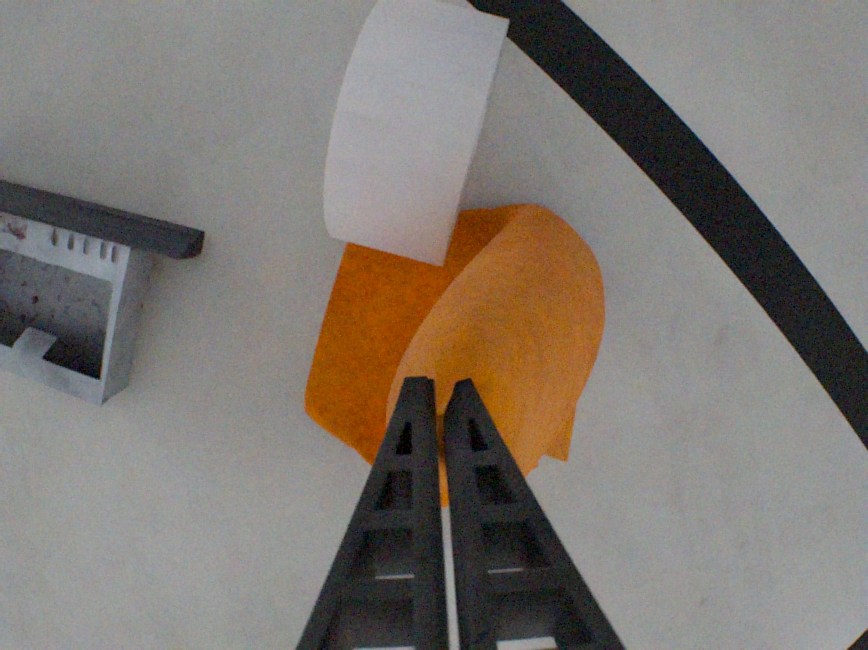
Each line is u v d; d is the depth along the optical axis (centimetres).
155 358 31.0
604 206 29.6
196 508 31.9
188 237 27.1
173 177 29.9
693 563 31.6
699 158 29.2
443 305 14.6
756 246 29.6
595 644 5.8
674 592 31.8
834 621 31.9
